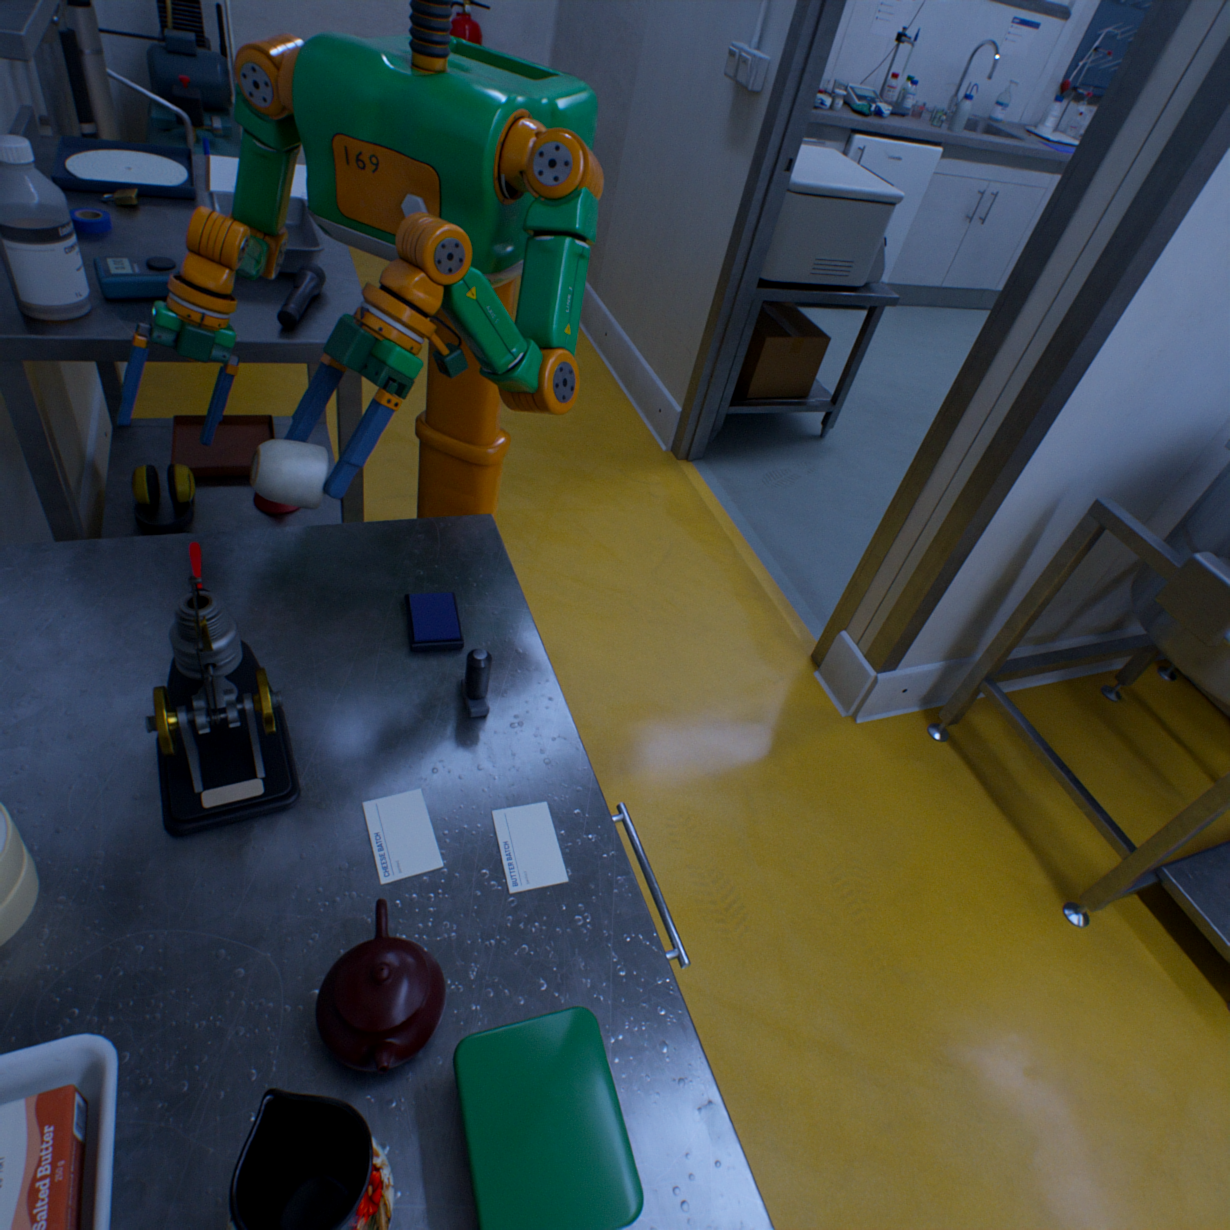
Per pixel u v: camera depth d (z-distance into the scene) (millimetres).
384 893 694
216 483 1940
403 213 901
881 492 3076
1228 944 1731
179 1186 526
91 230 1378
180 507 1854
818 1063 1497
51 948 612
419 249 695
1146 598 1741
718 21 2413
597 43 3203
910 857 1876
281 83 884
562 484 2683
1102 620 2339
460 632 918
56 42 1761
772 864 1787
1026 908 1839
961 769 2112
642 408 3127
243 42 3249
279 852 702
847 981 1624
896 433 3469
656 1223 564
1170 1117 1558
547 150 832
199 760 734
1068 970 1745
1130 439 1737
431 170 854
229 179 1664
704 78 2516
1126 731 2357
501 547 1060
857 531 2843
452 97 821
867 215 2634
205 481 1937
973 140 3992
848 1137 1416
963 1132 1461
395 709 837
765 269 2654
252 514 1887
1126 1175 1464
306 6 3242
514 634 950
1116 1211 1417
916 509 1878
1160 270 1404
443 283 718
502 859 738
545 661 929
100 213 1399
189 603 709
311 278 1344
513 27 3545
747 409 3029
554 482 2682
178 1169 532
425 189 873
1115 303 1419
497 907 706
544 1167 529
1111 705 2430
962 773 2103
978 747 2184
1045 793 2111
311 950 649
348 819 737
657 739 1977
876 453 3299
